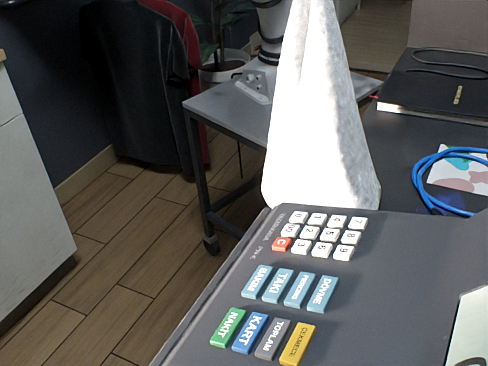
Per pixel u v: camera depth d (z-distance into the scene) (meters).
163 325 1.567
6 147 1.374
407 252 0.480
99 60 1.949
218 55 2.644
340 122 0.676
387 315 0.423
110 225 1.971
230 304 0.483
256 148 1.268
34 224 1.527
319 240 0.529
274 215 0.589
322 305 0.445
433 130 0.949
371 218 0.537
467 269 0.429
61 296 1.694
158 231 1.921
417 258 0.470
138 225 1.958
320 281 0.470
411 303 0.427
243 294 0.485
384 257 0.482
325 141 0.683
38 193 1.513
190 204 2.039
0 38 1.688
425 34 1.231
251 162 2.246
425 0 1.186
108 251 1.853
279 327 0.436
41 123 1.925
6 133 1.364
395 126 0.970
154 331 1.551
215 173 2.199
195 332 0.464
